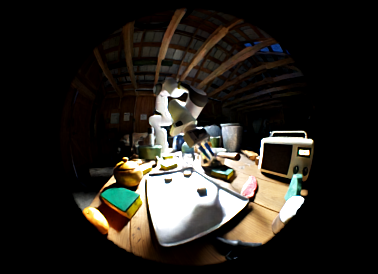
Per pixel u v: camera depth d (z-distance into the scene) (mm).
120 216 73
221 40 1088
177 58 1670
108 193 103
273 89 1382
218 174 296
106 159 1713
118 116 1966
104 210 60
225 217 102
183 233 72
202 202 162
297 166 83
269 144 215
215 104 3652
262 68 838
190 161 530
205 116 3319
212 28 666
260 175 235
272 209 64
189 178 298
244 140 3415
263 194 130
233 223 81
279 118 2983
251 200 130
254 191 160
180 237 63
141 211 114
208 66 2047
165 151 809
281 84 1689
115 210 81
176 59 1696
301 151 79
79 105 565
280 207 51
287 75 518
